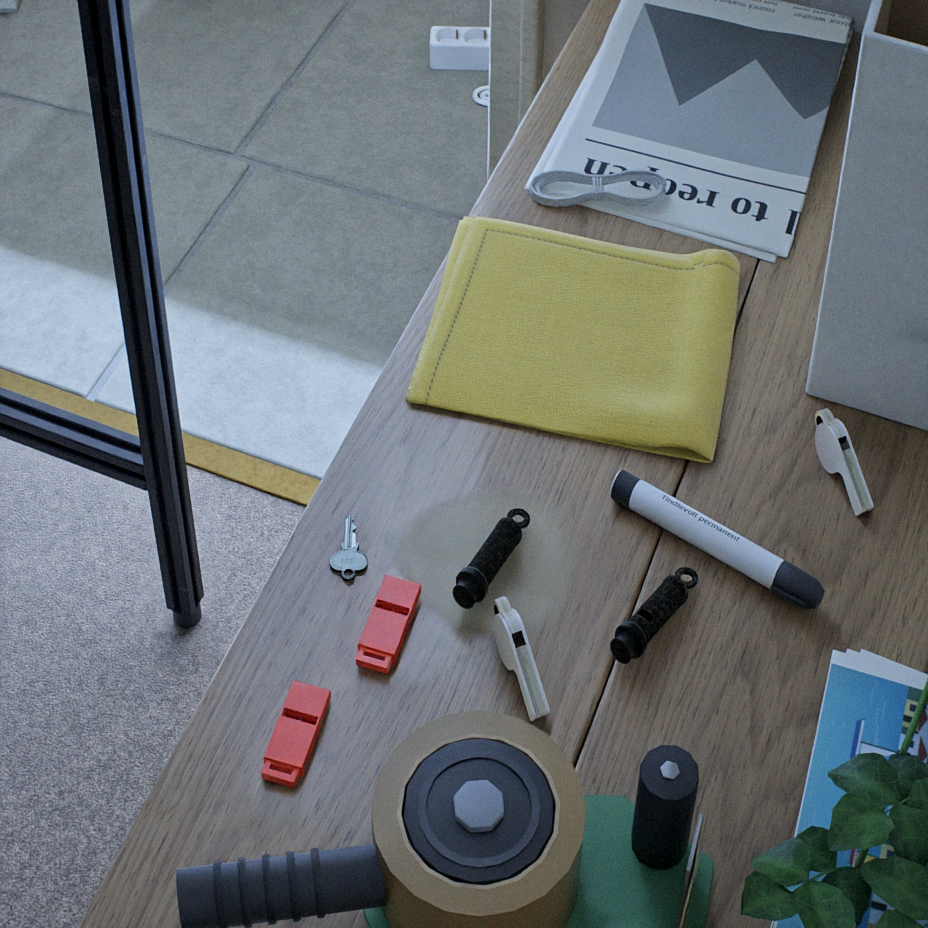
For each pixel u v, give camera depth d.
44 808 1.710
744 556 0.942
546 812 0.785
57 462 2.031
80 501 1.990
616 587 0.947
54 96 2.538
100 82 1.424
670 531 0.969
